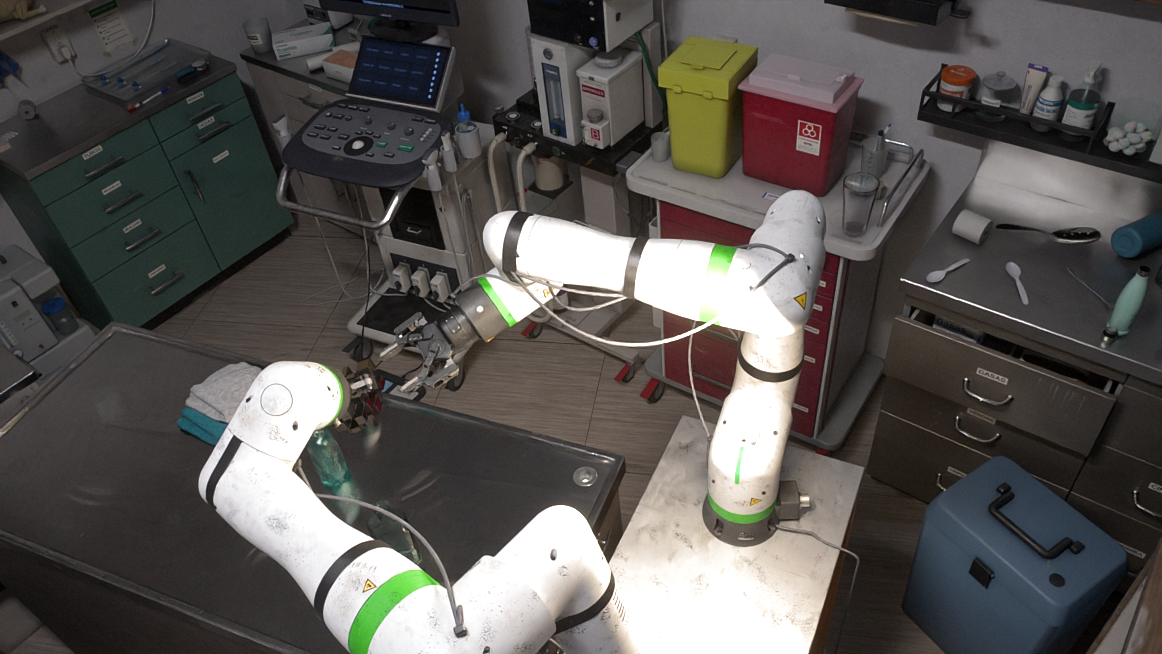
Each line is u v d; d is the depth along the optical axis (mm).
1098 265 2182
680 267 1333
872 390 2985
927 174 2469
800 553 1696
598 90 2631
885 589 2606
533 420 3198
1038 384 2104
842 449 2989
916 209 2706
